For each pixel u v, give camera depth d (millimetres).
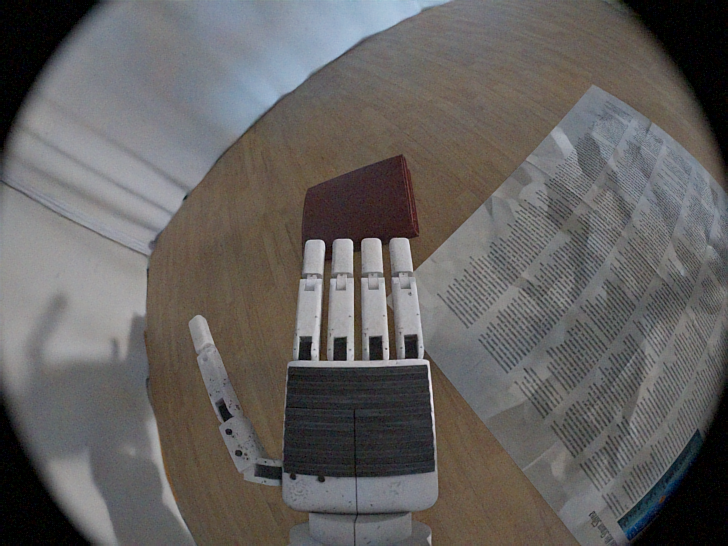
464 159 227
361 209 235
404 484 102
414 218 226
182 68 319
